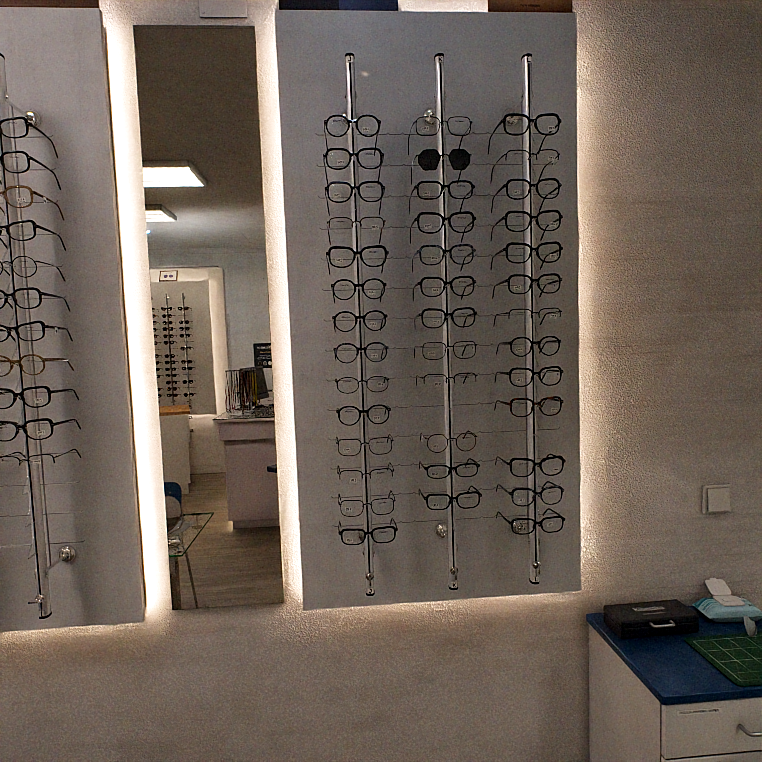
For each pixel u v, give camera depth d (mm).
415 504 1562
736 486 1731
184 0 1500
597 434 1682
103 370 1468
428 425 1548
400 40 1465
